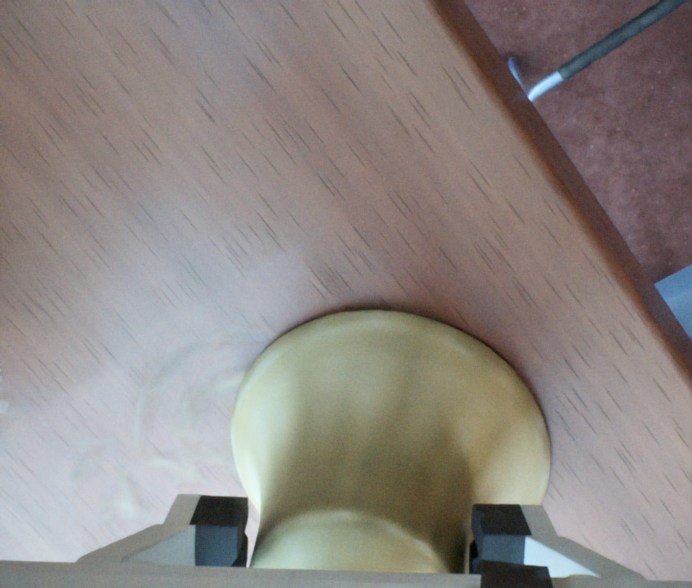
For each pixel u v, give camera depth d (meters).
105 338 0.234
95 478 0.256
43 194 0.219
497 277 0.207
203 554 0.174
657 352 0.208
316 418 0.204
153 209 0.215
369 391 0.204
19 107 0.210
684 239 1.298
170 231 0.217
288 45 0.192
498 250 0.204
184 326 0.228
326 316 0.218
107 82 0.203
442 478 0.194
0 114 0.211
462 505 0.195
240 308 0.223
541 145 0.197
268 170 0.205
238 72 0.197
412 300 0.213
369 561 0.176
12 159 0.216
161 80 0.201
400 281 0.212
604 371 0.213
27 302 0.234
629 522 0.230
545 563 0.168
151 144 0.208
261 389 0.221
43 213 0.221
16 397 0.249
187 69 0.198
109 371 0.239
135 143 0.208
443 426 0.202
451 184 0.199
